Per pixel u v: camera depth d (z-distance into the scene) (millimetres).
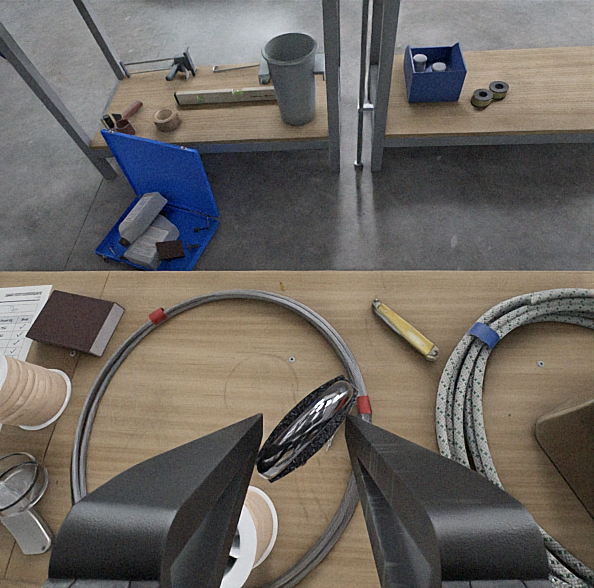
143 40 2290
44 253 1511
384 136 1402
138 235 1403
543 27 2003
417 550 91
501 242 1353
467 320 439
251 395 418
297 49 1333
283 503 363
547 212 1402
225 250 1439
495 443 373
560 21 2019
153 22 2394
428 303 454
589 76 1469
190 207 1518
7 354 468
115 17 2477
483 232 1381
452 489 72
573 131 1337
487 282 461
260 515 314
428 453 92
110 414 420
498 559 59
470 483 74
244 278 494
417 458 89
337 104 1285
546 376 401
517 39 1966
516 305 425
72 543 58
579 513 339
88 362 453
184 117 1551
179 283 499
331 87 1226
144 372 441
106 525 60
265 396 416
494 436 376
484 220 1407
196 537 93
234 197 1570
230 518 98
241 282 491
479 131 1364
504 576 59
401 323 428
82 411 413
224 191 1592
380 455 92
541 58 1550
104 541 58
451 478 77
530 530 61
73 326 450
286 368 430
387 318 434
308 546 344
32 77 1233
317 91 1560
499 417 385
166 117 1548
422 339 416
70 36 2403
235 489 106
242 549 267
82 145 1503
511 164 1534
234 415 408
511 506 65
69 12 2581
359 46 2052
